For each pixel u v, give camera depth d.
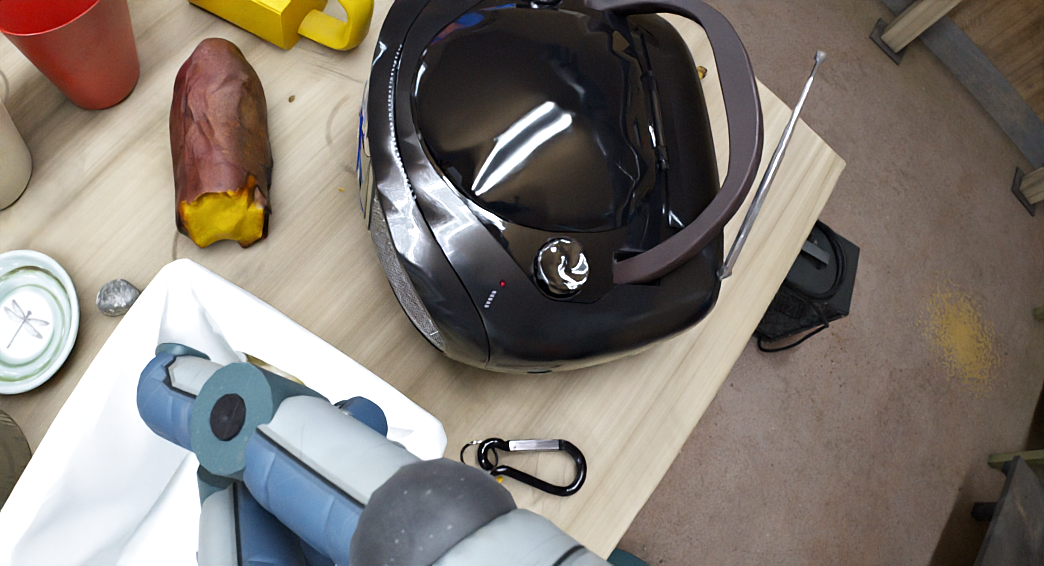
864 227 1.652
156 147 0.426
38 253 0.366
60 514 0.253
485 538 0.066
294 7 0.432
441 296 0.345
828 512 1.406
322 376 0.281
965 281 1.714
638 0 0.395
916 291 1.647
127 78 0.411
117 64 0.386
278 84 0.460
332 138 0.459
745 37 1.726
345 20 0.487
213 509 0.094
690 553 1.304
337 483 0.076
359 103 0.472
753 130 0.336
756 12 1.769
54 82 0.373
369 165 0.347
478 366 0.381
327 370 0.279
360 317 0.432
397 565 0.068
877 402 1.518
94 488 0.268
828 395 1.485
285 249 0.431
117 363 0.260
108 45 0.361
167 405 0.093
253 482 0.082
